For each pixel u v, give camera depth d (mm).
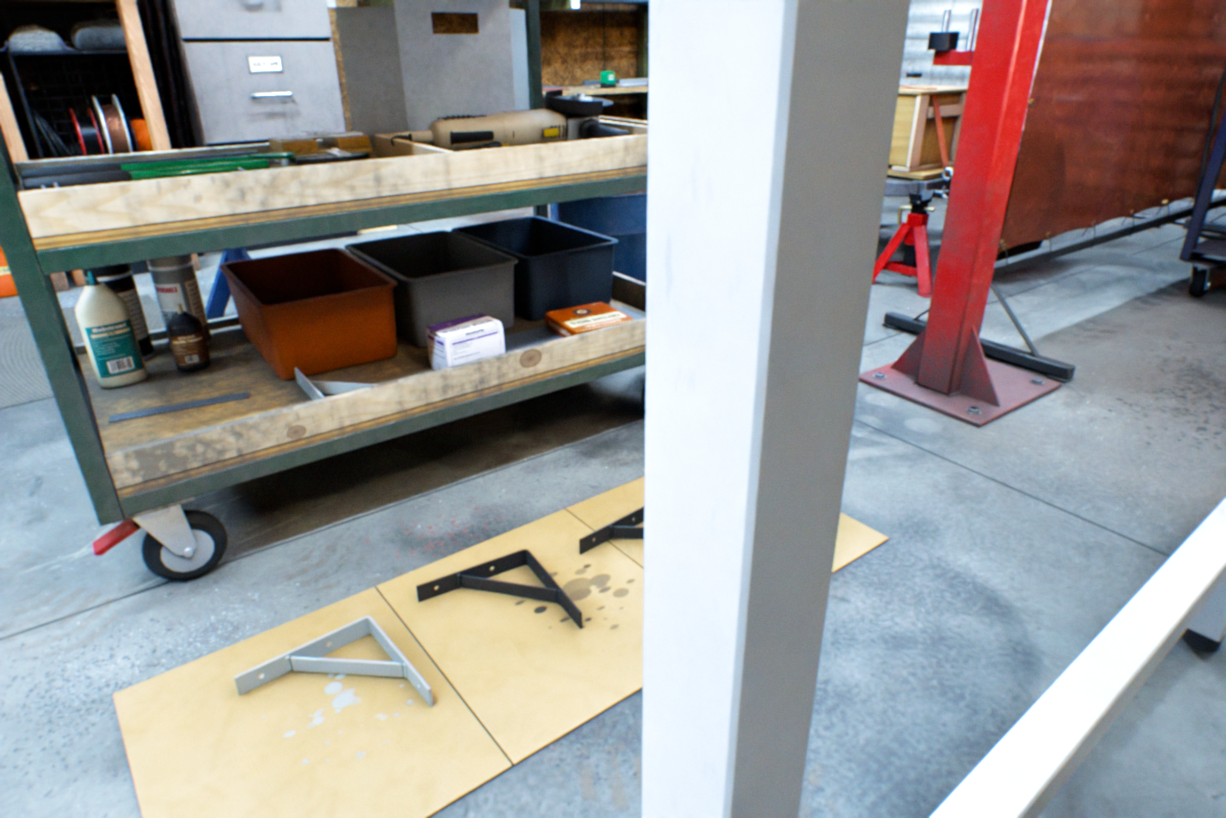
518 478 1267
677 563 193
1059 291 2170
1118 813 714
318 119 2630
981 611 965
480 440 1388
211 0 2340
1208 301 2078
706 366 164
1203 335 1844
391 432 1095
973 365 1495
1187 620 654
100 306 1126
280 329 1152
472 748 780
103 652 912
